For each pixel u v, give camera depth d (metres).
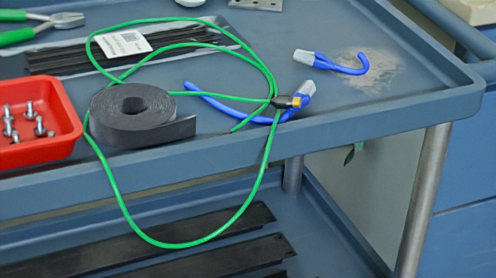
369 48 0.888
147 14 0.908
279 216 1.139
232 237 1.095
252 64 0.837
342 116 0.732
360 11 0.960
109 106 0.716
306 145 0.727
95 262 1.022
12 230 1.036
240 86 0.801
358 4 0.970
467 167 1.082
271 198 1.169
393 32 0.916
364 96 0.805
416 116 0.771
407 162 1.111
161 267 1.025
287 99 0.748
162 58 0.832
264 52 0.860
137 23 0.889
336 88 0.813
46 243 1.054
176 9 0.924
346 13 0.953
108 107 0.715
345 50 0.879
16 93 0.724
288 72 0.831
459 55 0.973
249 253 1.060
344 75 0.835
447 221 1.127
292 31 0.904
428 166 0.854
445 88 0.832
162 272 1.018
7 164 0.654
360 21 0.939
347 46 0.887
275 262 1.056
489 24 0.974
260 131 0.702
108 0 0.923
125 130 0.690
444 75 0.847
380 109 0.747
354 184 1.253
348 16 0.947
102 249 1.042
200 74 0.813
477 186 1.115
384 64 0.862
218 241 1.086
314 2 0.970
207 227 1.094
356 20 0.940
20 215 0.629
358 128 0.744
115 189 0.637
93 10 0.905
